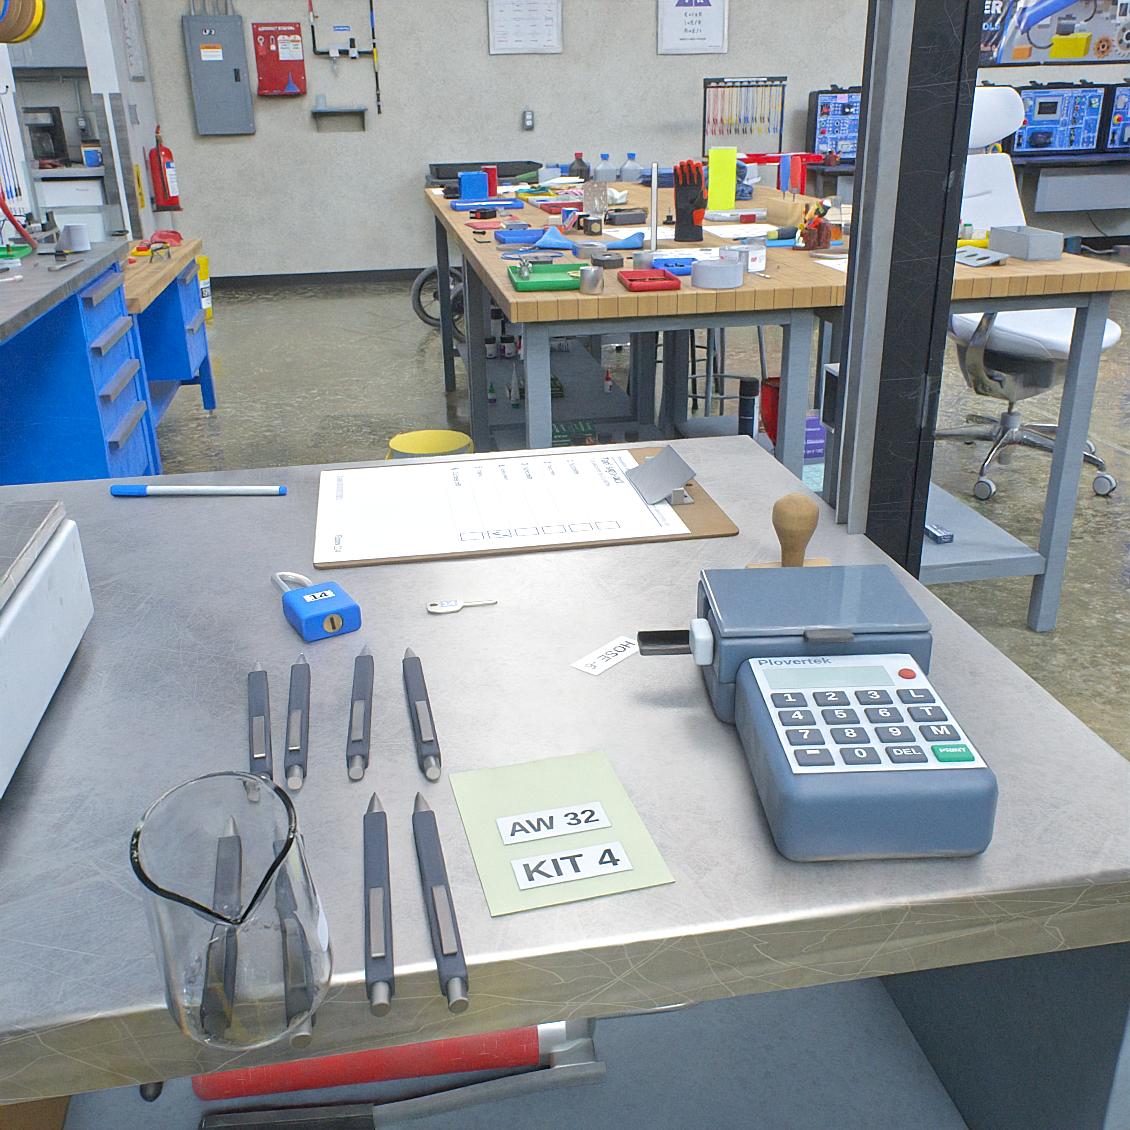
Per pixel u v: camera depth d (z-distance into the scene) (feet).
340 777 1.834
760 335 14.185
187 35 24.345
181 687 2.126
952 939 1.570
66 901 1.566
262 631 2.341
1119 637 9.269
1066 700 8.346
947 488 12.745
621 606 2.419
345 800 1.774
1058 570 9.179
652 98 26.807
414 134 26.224
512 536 2.784
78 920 1.529
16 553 1.954
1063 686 8.539
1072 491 8.918
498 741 1.926
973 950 1.585
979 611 9.773
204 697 2.089
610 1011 1.515
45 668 1.978
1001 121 12.548
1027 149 27.814
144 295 11.214
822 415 3.017
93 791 1.813
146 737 1.962
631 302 7.636
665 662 2.179
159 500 3.119
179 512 3.025
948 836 1.574
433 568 2.634
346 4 24.987
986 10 27.341
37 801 1.791
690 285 7.950
